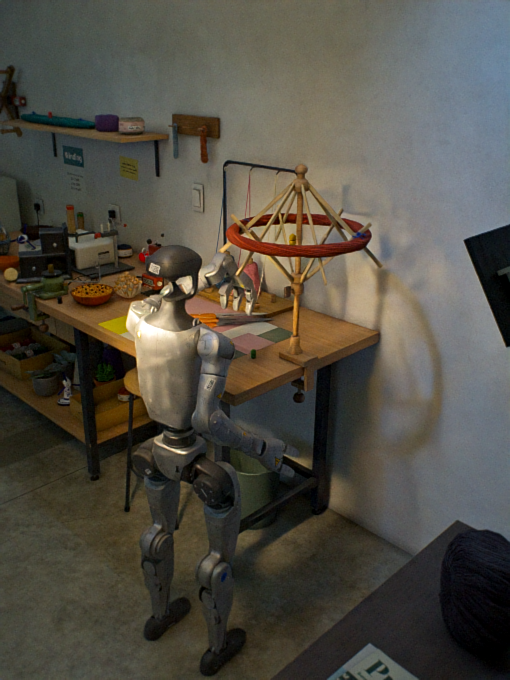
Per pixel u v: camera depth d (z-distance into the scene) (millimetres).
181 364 1717
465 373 2231
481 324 2142
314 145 2424
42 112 3682
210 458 3232
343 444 2720
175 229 3124
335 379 2656
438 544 1106
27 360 3529
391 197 2253
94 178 3491
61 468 3142
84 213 3651
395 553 2621
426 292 2254
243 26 2511
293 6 2329
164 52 2857
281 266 2024
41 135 3754
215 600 1989
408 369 2391
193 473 1879
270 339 2353
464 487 2355
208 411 1661
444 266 2180
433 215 2160
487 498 2299
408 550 2622
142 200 3247
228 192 2806
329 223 2198
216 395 1668
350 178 2350
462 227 2099
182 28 2742
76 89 3393
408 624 949
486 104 1944
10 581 2462
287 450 1932
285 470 1928
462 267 2136
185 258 1680
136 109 3094
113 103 3206
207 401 1662
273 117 2525
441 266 2188
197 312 2595
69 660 2142
